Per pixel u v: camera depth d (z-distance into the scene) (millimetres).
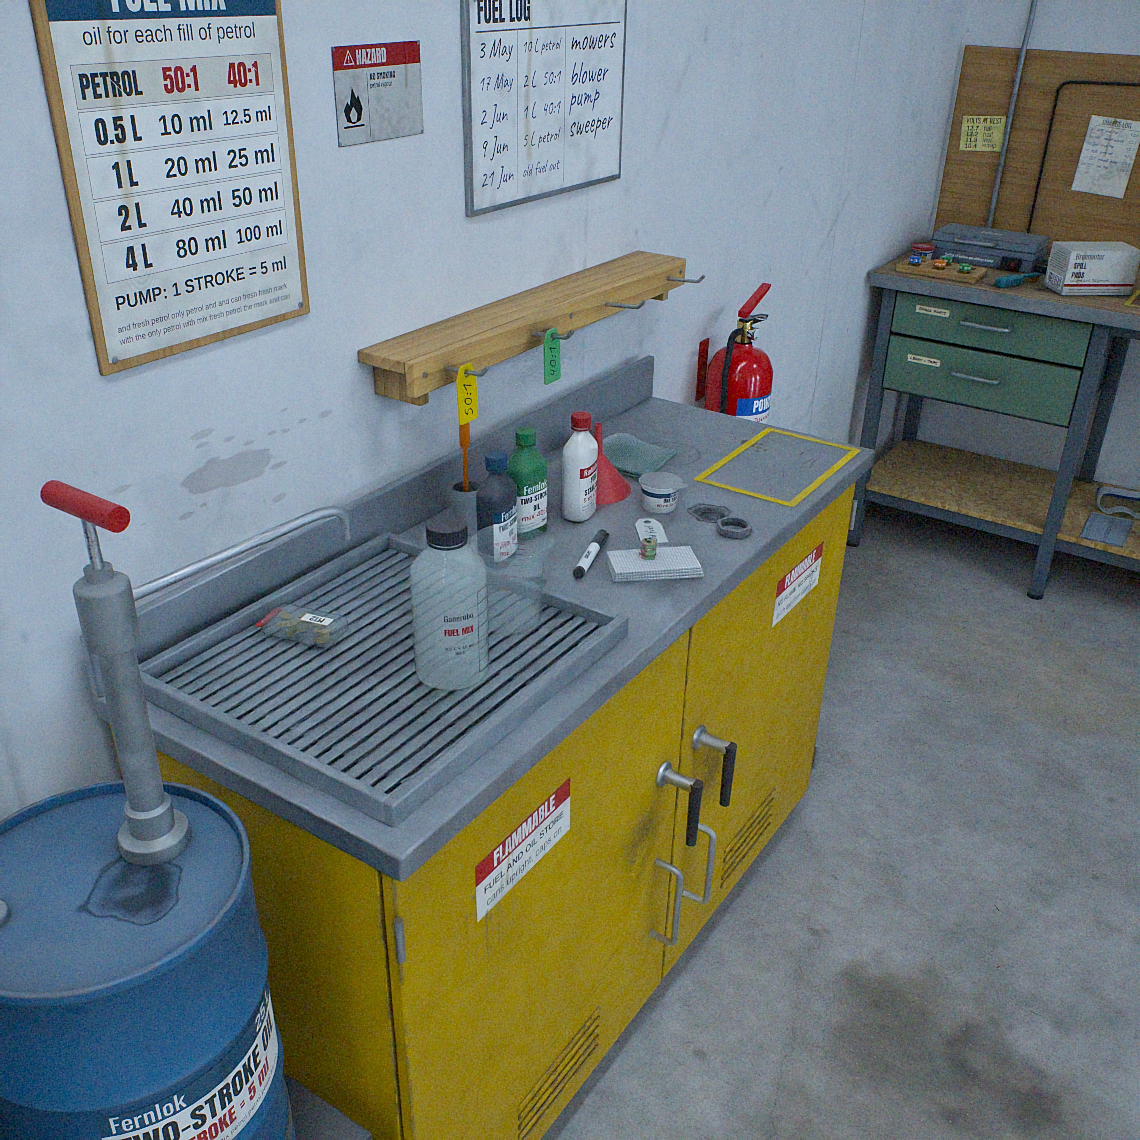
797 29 2498
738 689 1925
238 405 1474
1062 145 3368
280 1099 1258
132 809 1105
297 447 1585
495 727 1298
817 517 2013
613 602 1600
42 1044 995
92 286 1242
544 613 1547
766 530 1808
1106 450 3664
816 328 3113
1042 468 3756
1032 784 2680
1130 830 2545
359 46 1468
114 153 1218
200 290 1362
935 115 3428
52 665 1350
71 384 1264
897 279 3255
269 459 1547
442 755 1245
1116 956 2223
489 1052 1509
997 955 2219
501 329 1728
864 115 2961
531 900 1482
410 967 1269
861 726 2867
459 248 1753
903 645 3207
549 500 1890
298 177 1448
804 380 3150
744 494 1926
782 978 2159
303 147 1441
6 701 1311
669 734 1720
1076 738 2841
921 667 3110
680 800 1844
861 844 2488
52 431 1261
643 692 1592
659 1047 2018
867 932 2265
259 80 1346
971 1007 2108
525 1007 1565
